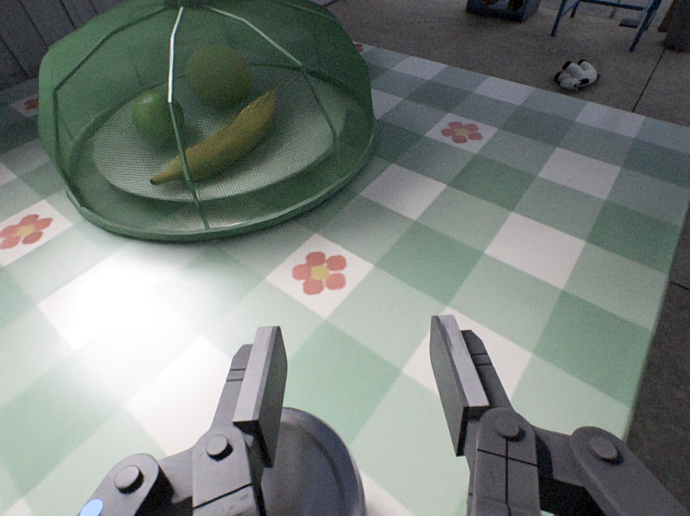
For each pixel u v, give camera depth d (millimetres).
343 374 235
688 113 1797
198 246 311
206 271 293
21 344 257
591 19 2649
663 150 374
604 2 2530
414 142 399
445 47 2411
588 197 333
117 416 223
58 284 290
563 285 272
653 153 372
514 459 79
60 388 235
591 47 2335
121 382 236
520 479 76
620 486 73
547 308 260
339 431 213
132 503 77
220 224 328
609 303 261
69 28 1837
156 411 224
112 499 78
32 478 202
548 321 254
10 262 307
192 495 82
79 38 309
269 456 102
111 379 238
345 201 341
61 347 254
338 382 231
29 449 212
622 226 308
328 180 362
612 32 2481
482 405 92
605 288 269
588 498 80
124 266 300
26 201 359
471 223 317
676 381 962
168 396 229
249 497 76
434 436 209
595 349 239
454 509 187
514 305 263
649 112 1814
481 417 88
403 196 343
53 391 234
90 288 287
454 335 113
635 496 72
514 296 268
